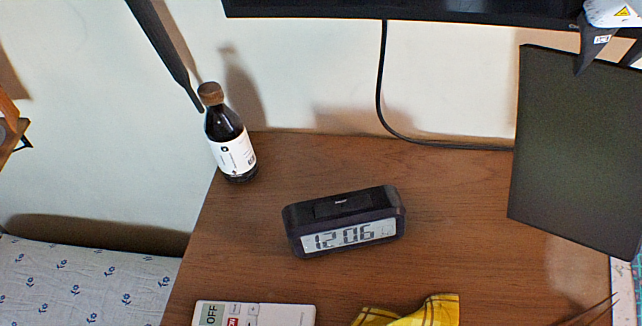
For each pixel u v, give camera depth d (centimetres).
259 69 81.1
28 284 116.0
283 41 75.9
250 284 73.6
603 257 70.1
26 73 89.2
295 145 88.1
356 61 76.9
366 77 79.2
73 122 99.1
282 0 60.3
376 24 70.9
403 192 80.5
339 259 74.7
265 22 73.4
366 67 77.5
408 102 82.0
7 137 97.2
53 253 121.8
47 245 124.9
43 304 112.2
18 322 110.1
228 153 78.1
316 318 69.6
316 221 69.7
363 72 78.4
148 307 111.2
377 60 76.1
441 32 70.1
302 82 82.0
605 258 69.9
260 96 85.9
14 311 111.8
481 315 67.3
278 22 73.1
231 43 77.5
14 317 110.9
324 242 72.7
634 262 68.3
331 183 82.8
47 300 112.8
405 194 80.2
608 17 40.9
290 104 86.4
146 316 109.8
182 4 72.6
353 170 83.9
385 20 64.3
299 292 72.2
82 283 115.0
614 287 66.8
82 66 85.8
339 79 80.3
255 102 87.3
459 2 56.6
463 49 71.8
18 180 122.2
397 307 69.4
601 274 68.5
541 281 69.2
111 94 90.8
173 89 87.5
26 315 110.9
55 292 113.9
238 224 79.9
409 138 84.1
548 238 73.1
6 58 86.5
